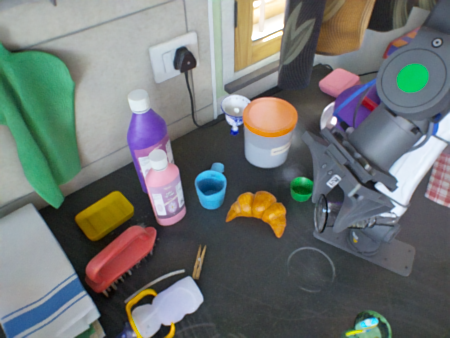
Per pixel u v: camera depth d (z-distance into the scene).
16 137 0.604
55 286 0.601
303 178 0.818
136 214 0.794
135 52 0.716
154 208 0.726
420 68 0.284
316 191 0.462
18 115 0.589
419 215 0.780
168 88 0.829
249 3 0.837
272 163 0.867
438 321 0.631
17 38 0.567
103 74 0.701
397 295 0.663
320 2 0.759
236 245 0.738
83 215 0.778
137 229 0.676
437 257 0.713
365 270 0.697
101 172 0.855
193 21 0.760
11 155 0.681
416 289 0.670
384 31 1.104
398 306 0.649
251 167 0.883
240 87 0.959
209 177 0.803
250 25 0.882
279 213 0.741
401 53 0.292
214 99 0.953
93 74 0.687
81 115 0.725
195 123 0.924
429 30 0.284
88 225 0.771
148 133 0.697
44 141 0.659
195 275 0.687
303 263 0.709
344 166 0.356
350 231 0.729
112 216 0.783
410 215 0.781
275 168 0.879
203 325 0.632
